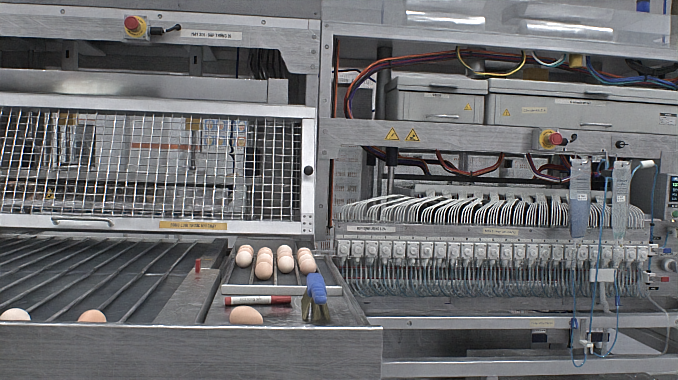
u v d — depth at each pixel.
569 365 1.881
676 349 2.181
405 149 2.664
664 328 2.337
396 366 1.812
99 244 1.827
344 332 0.877
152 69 2.485
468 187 2.072
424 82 1.965
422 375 1.823
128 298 1.159
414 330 2.424
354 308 1.095
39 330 0.824
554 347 4.416
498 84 1.995
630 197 2.612
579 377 1.981
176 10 1.859
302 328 0.870
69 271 1.386
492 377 1.851
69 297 1.142
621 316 1.896
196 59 2.176
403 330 2.418
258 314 0.964
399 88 1.956
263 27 1.893
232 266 1.485
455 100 1.989
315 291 0.974
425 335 2.431
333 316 1.089
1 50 2.425
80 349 0.832
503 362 1.853
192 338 0.851
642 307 2.174
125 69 2.472
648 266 2.053
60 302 1.100
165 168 6.586
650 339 2.341
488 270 2.635
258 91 1.904
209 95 1.886
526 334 2.484
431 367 1.825
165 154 6.577
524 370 1.863
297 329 0.868
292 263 1.477
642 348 4.438
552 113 2.032
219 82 1.888
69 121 2.134
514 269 2.653
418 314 1.845
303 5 1.905
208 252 1.652
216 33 1.876
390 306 2.058
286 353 0.868
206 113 1.825
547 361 1.871
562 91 2.025
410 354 2.428
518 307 2.114
